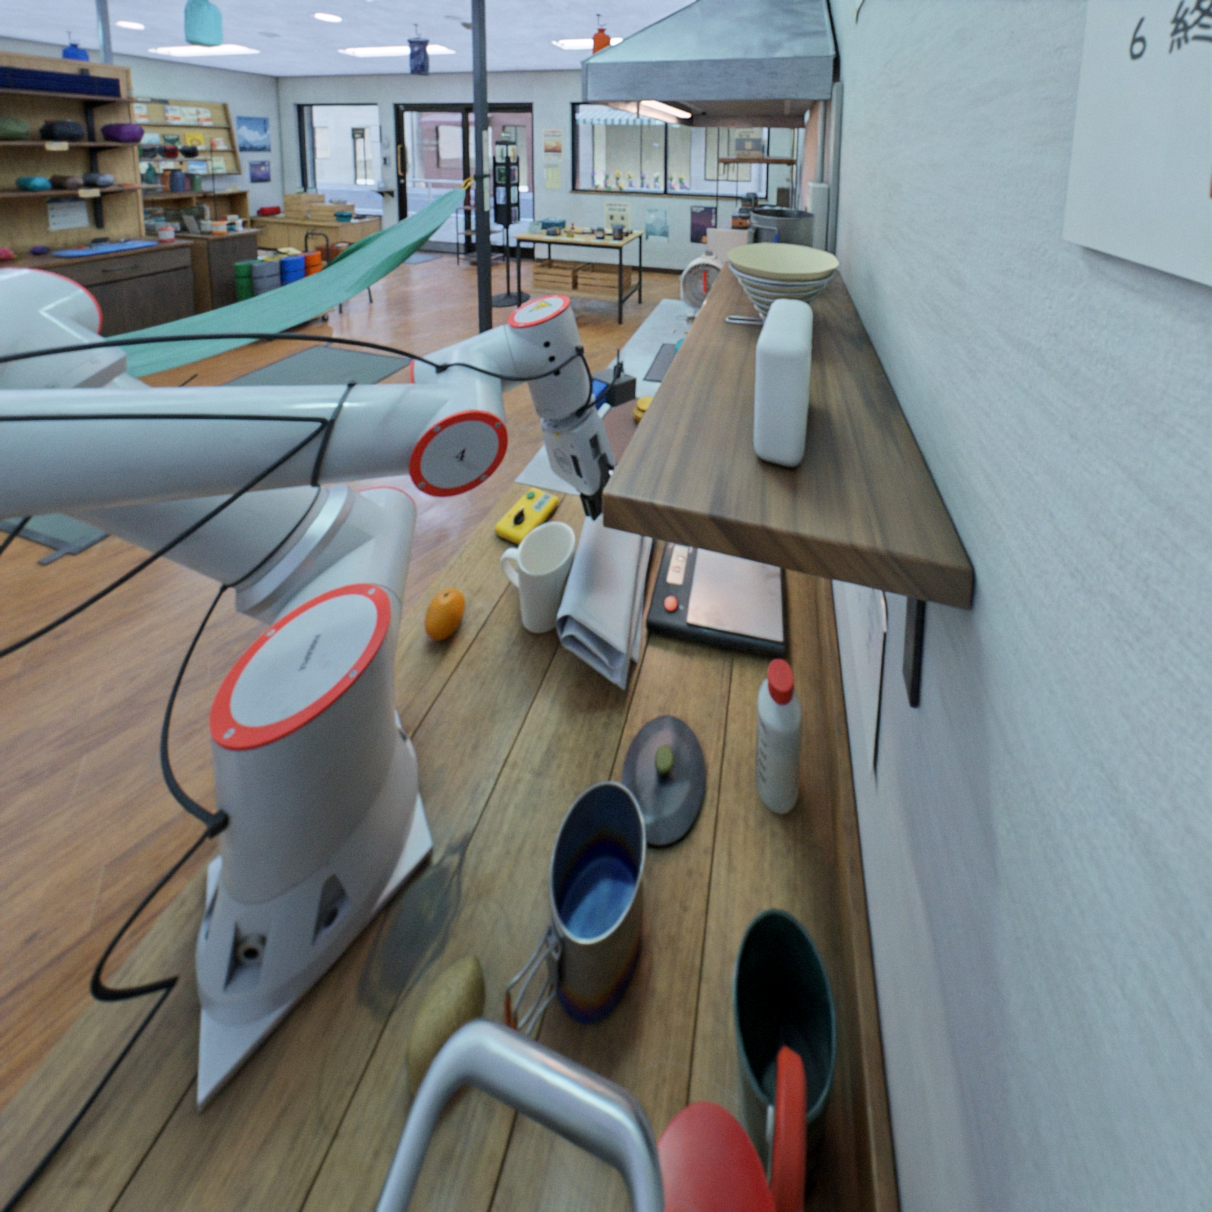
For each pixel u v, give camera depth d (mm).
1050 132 132
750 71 682
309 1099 287
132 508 368
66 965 744
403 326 3367
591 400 572
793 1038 308
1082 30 119
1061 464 122
